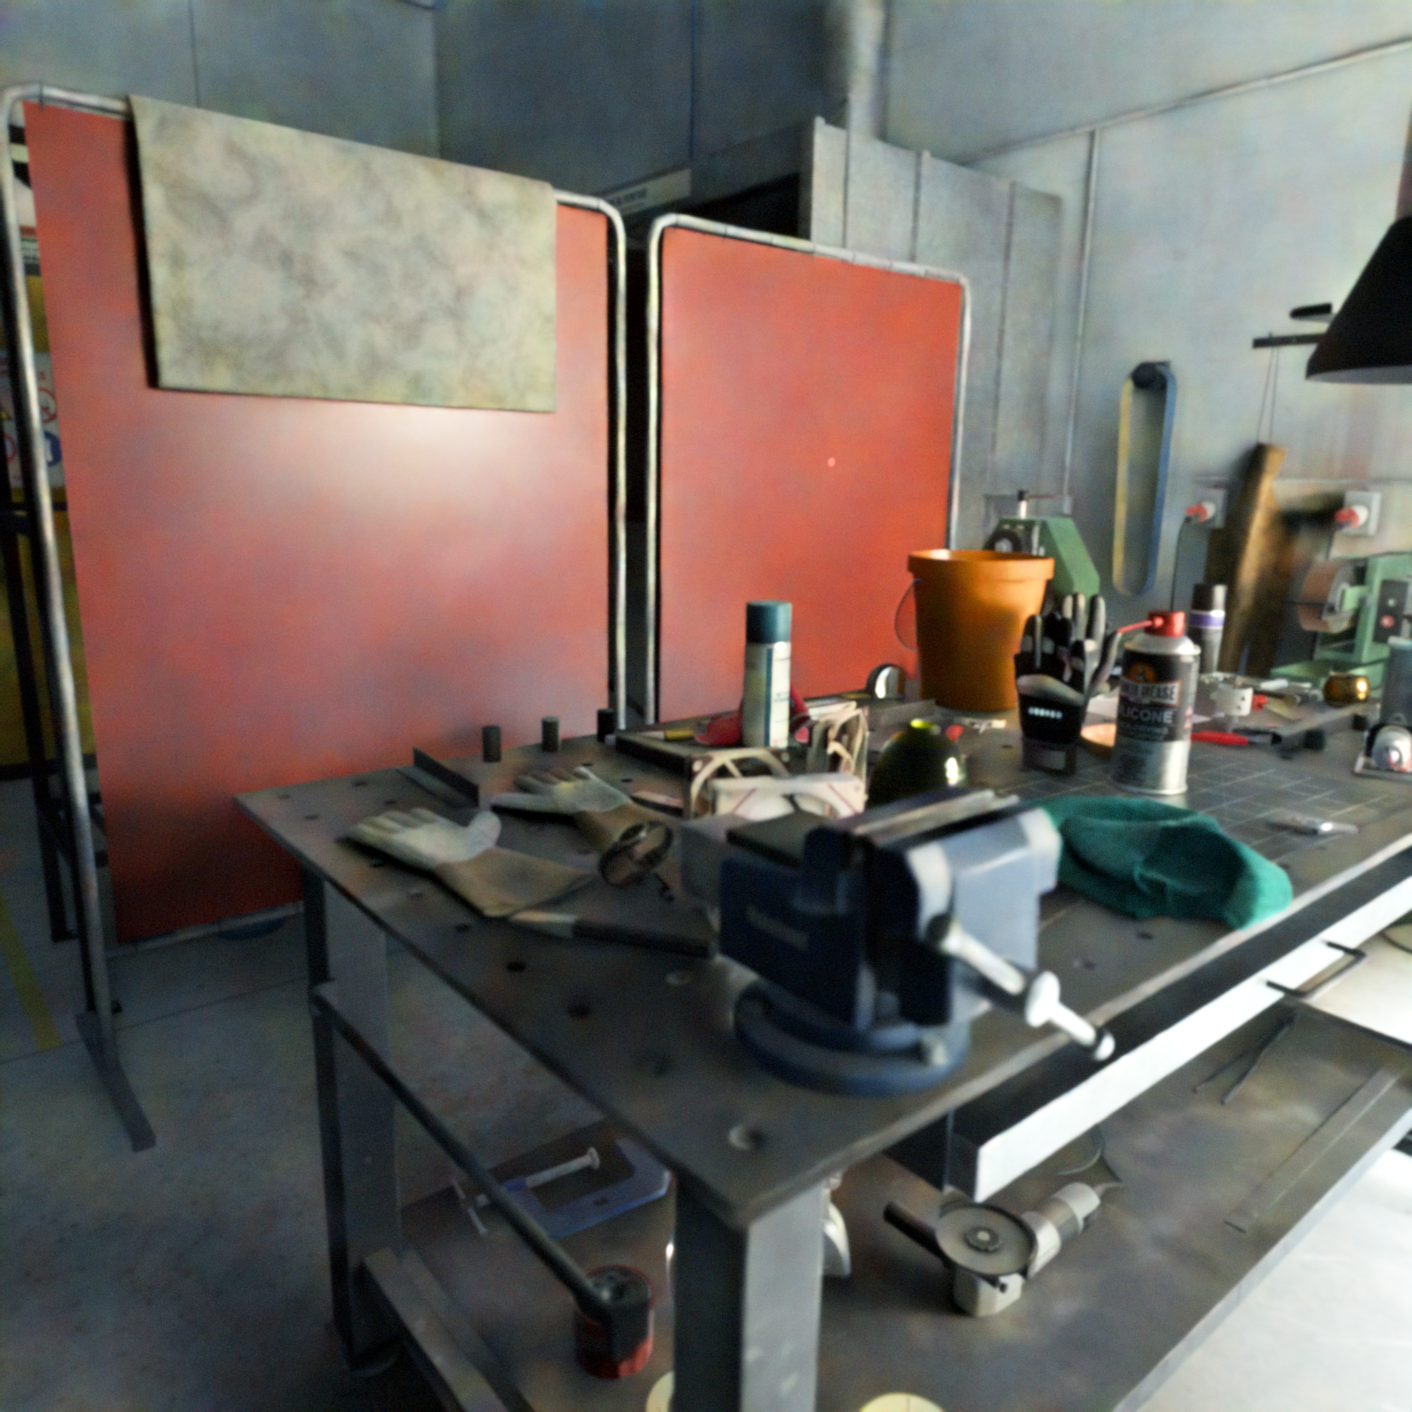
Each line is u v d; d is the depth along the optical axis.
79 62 7.104
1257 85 3.877
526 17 7.502
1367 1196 1.916
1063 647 1.479
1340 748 1.695
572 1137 1.719
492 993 0.860
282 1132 2.049
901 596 3.535
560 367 2.573
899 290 3.265
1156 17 4.144
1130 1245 1.497
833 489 3.241
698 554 2.952
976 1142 1.003
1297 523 3.980
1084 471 4.626
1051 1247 1.429
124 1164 1.948
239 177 2.020
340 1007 1.366
